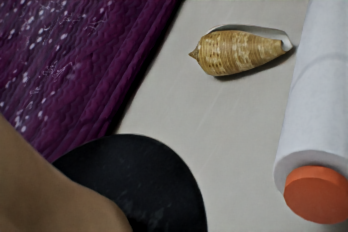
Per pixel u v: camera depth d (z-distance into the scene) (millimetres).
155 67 619
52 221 179
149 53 620
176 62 609
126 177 207
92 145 220
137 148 210
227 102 561
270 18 579
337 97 443
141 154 209
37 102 649
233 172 527
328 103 442
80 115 616
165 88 602
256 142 529
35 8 719
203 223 187
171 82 601
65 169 221
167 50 622
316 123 436
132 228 198
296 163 440
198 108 573
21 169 173
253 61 549
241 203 511
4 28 730
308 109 444
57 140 614
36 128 633
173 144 569
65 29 678
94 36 651
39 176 177
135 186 204
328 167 435
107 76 622
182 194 194
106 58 632
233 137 542
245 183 518
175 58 612
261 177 513
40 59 677
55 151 609
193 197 192
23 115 650
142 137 211
